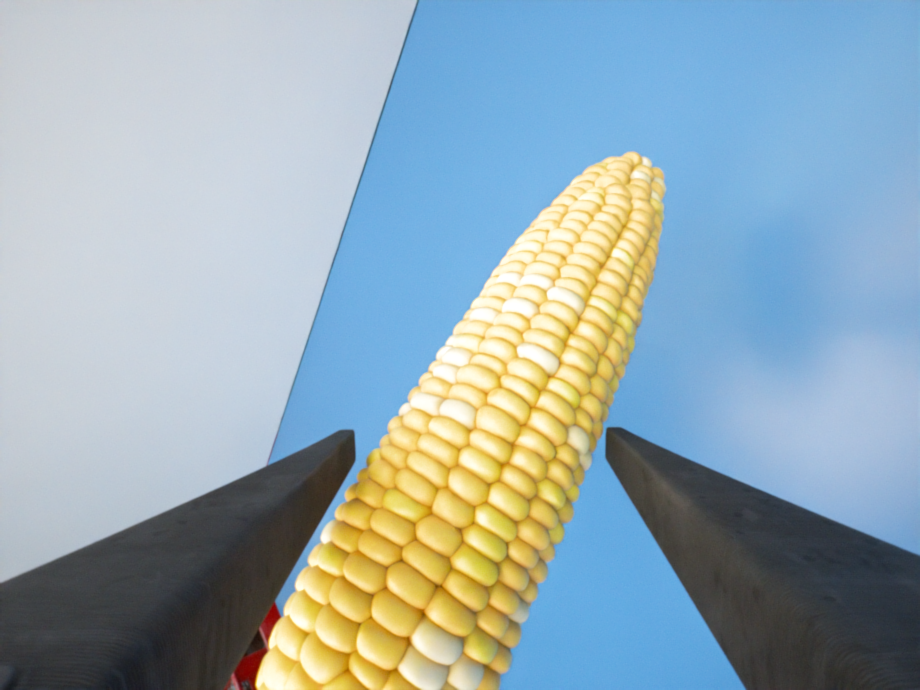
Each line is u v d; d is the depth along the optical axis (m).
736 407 0.238
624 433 0.106
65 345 0.385
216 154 0.355
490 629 0.085
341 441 0.103
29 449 0.431
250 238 0.419
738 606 0.055
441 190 0.370
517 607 0.089
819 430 0.215
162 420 0.504
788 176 0.213
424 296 0.398
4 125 0.275
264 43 0.324
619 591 0.296
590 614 0.313
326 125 0.390
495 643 0.086
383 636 0.078
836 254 0.204
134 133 0.315
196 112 0.328
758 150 0.220
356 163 0.432
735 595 0.055
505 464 0.094
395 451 0.097
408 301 0.414
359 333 0.475
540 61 0.296
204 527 0.063
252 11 0.308
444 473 0.091
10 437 0.412
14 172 0.292
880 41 0.187
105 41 0.276
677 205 0.247
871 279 0.197
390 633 0.079
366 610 0.081
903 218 0.188
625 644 0.297
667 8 0.241
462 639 0.083
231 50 0.316
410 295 0.411
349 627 0.079
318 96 0.371
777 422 0.226
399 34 0.376
